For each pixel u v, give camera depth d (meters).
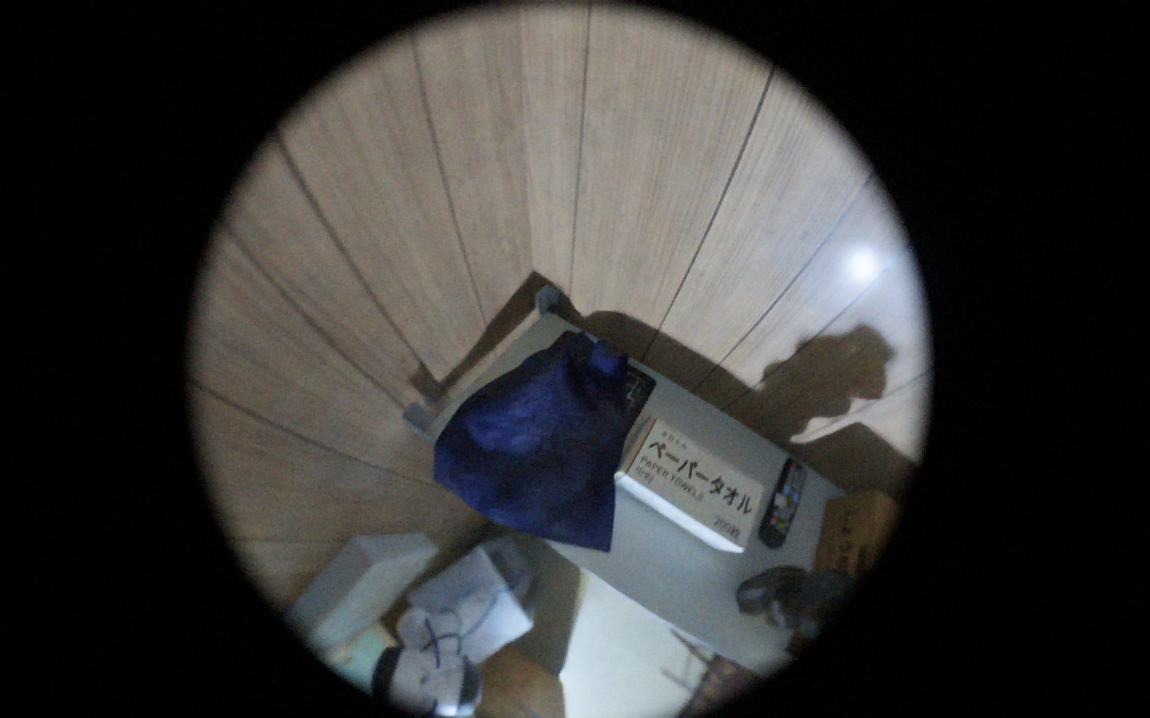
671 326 0.433
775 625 0.205
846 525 0.302
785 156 0.179
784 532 0.339
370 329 0.305
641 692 1.157
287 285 0.194
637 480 0.346
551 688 1.037
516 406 0.422
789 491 0.377
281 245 0.172
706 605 0.305
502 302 0.525
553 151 0.325
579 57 0.210
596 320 0.546
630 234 0.357
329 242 0.210
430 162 0.249
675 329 0.432
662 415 0.481
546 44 0.212
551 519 0.372
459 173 0.287
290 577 0.333
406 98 0.183
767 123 0.168
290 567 0.327
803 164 0.173
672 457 0.364
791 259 0.242
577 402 0.462
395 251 0.279
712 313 0.364
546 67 0.235
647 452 0.368
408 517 0.645
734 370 0.407
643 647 1.333
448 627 0.434
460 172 0.287
